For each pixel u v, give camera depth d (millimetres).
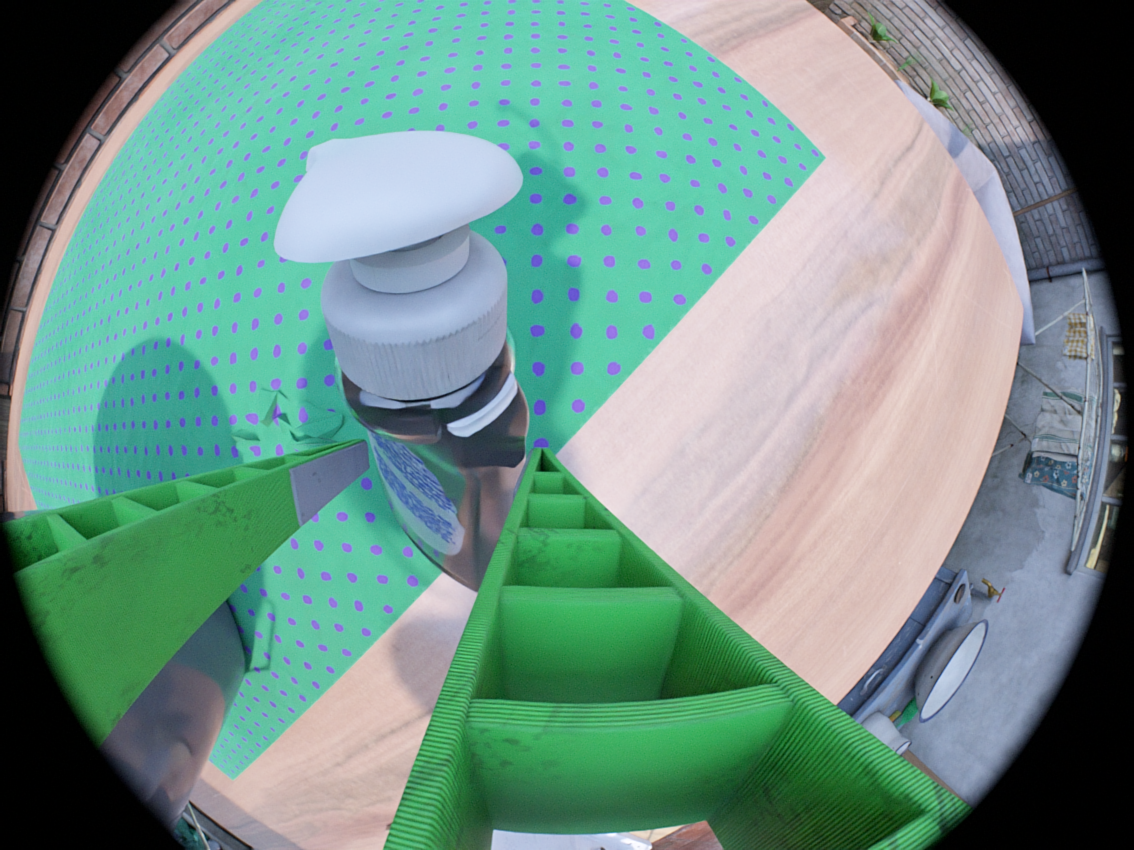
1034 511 686
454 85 218
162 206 194
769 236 246
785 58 238
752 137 239
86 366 192
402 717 245
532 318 235
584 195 233
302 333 222
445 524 112
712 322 246
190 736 105
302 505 72
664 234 239
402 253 50
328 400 226
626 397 244
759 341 250
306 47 196
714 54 232
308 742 240
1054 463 549
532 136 227
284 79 199
